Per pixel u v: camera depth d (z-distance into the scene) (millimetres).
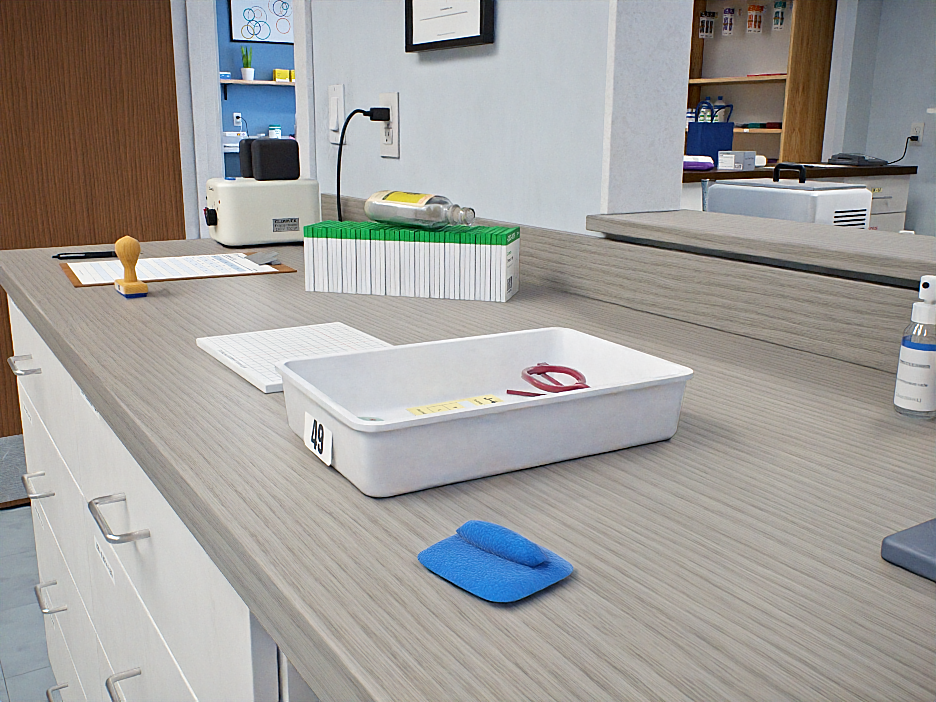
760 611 430
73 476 1185
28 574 2339
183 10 2758
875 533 513
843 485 582
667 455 632
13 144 2531
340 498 555
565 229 1261
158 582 806
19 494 2728
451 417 553
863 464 618
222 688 658
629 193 1189
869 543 501
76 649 1389
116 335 974
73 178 2636
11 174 2543
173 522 727
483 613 426
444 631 411
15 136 2530
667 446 650
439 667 384
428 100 1530
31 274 1357
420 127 1563
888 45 4697
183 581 723
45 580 1668
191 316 1072
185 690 765
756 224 1075
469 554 464
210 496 557
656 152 1199
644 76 1161
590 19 1166
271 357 856
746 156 3847
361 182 1781
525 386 775
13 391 2661
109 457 940
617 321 1063
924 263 796
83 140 2630
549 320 1065
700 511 541
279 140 1644
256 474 592
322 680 413
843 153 4548
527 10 1274
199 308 1119
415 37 1512
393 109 1626
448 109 1480
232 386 789
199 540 574
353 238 1205
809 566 474
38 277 1332
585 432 615
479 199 1435
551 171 1272
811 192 1330
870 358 863
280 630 457
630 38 1137
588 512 538
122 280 1212
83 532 1170
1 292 2590
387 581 455
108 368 844
